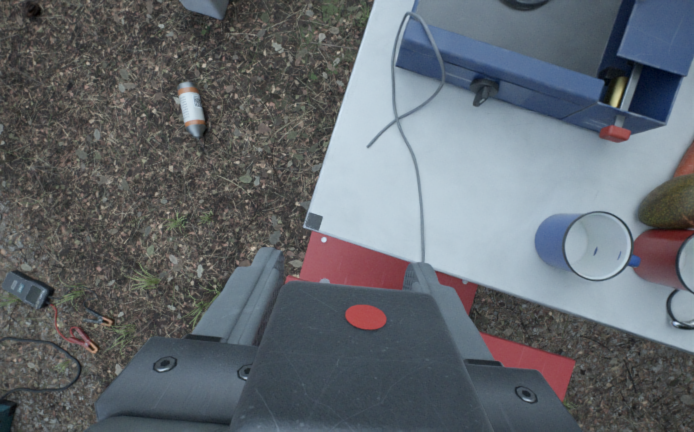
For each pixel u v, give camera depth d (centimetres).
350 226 50.4
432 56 42.1
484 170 49.5
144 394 6.3
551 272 49.6
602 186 49.0
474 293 118.4
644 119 40.3
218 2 113.0
